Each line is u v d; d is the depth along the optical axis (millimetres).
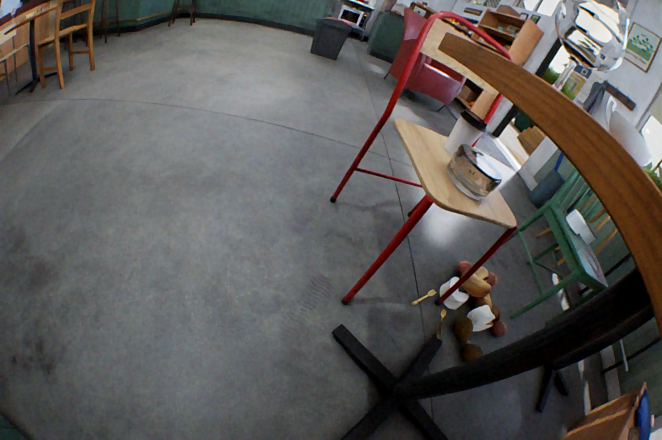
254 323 680
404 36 2285
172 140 992
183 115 1126
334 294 822
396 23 3199
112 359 460
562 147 98
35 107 767
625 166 59
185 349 566
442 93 2363
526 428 682
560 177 1812
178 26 2354
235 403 532
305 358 668
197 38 2064
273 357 640
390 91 2470
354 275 892
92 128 864
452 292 859
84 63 1239
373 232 1050
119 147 862
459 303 913
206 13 2905
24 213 498
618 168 63
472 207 547
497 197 650
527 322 1059
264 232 874
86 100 966
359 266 923
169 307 612
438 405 683
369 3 4153
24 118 684
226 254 775
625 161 58
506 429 668
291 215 959
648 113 805
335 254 919
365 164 1342
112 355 466
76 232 592
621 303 170
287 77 1817
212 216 838
